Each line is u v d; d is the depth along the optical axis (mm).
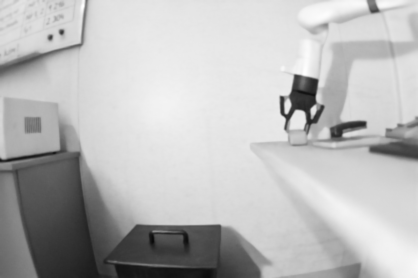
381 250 104
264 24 996
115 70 1051
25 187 701
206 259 673
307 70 660
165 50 1031
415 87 823
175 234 867
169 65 1034
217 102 1029
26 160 718
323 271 1033
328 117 999
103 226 1095
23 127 778
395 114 971
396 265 87
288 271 1047
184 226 944
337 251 1026
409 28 770
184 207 1062
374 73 969
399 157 308
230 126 1031
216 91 1027
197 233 870
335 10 567
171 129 1048
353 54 973
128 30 1037
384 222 112
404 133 584
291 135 638
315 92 680
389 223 109
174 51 1029
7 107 686
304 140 628
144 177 1067
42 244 739
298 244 1037
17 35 1063
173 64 1032
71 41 1040
